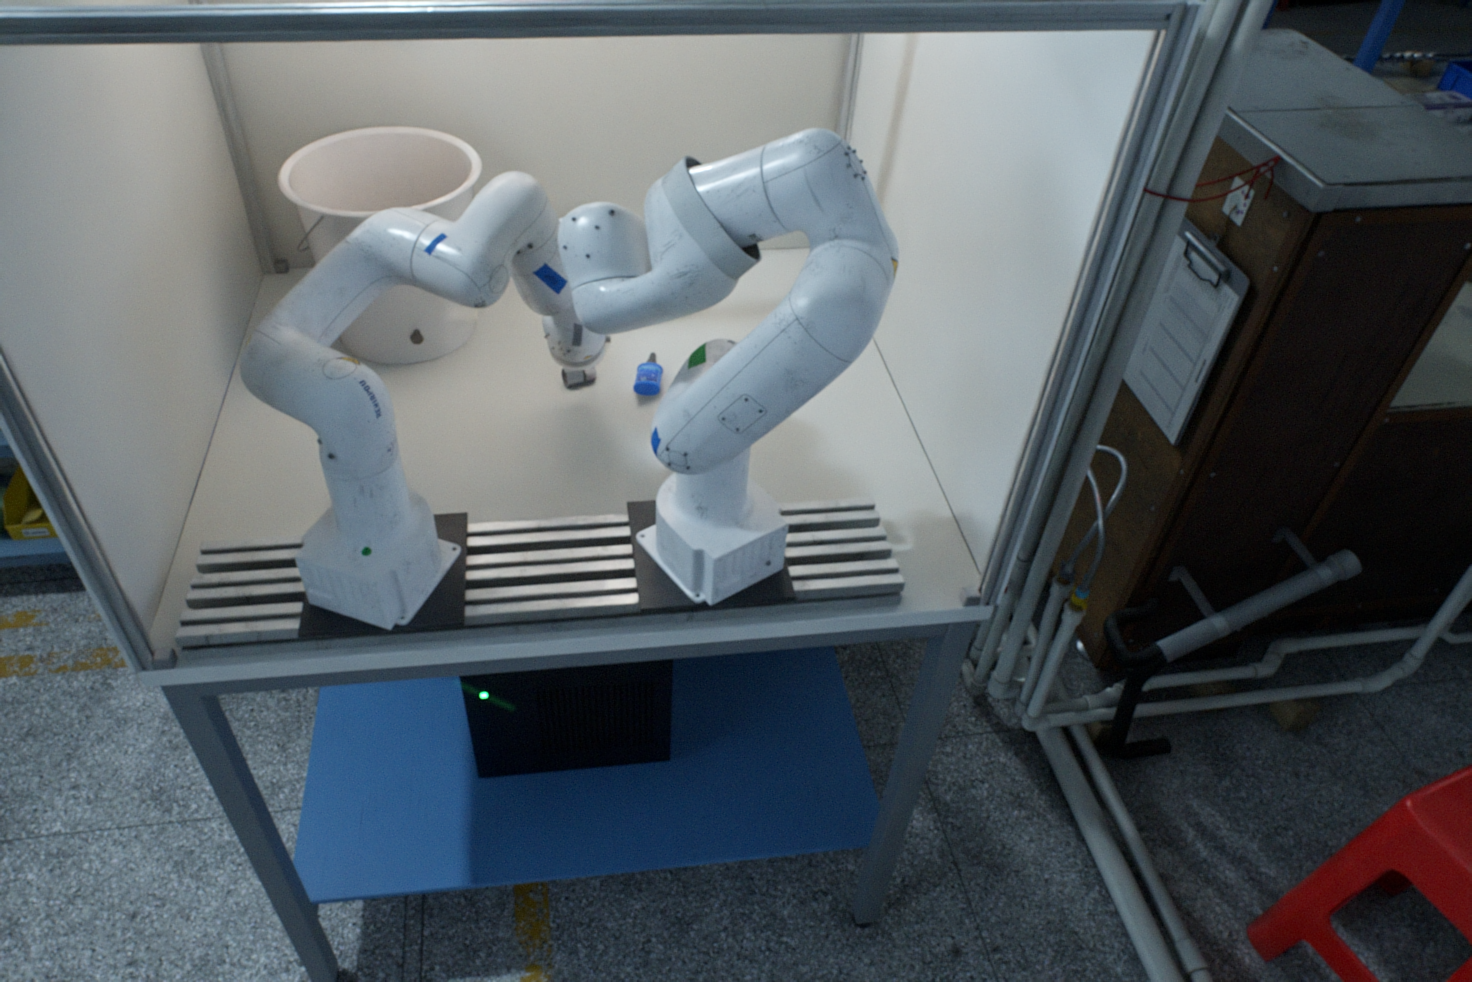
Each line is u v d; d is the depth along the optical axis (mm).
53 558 2259
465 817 1725
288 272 1760
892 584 1223
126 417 1160
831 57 1648
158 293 1278
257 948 1783
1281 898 1791
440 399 1517
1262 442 1789
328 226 1393
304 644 1162
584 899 1868
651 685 1664
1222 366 1705
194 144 1445
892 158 1519
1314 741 2166
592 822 1726
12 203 943
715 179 914
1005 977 1788
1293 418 1760
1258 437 1779
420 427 1469
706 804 1757
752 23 763
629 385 1556
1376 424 1795
